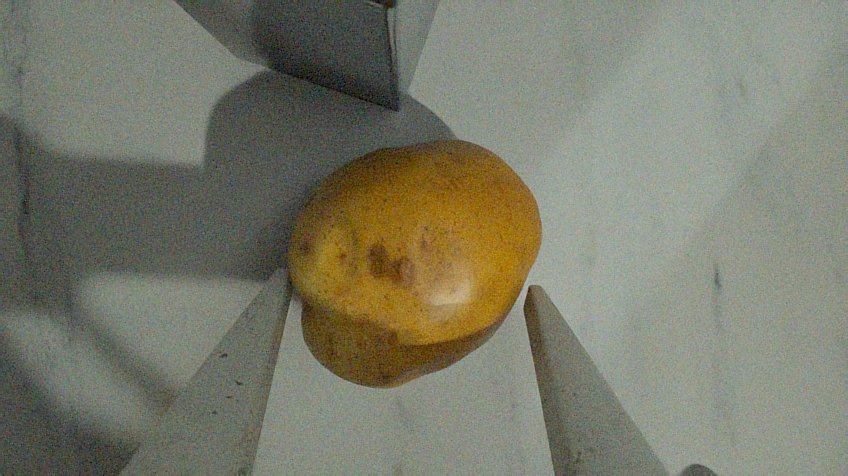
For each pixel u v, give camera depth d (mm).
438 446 243
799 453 246
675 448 245
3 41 237
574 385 168
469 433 243
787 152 244
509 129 242
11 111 237
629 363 244
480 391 243
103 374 239
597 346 244
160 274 239
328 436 242
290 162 240
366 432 242
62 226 238
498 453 243
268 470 241
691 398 245
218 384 156
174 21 238
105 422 240
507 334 243
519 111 242
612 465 147
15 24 237
